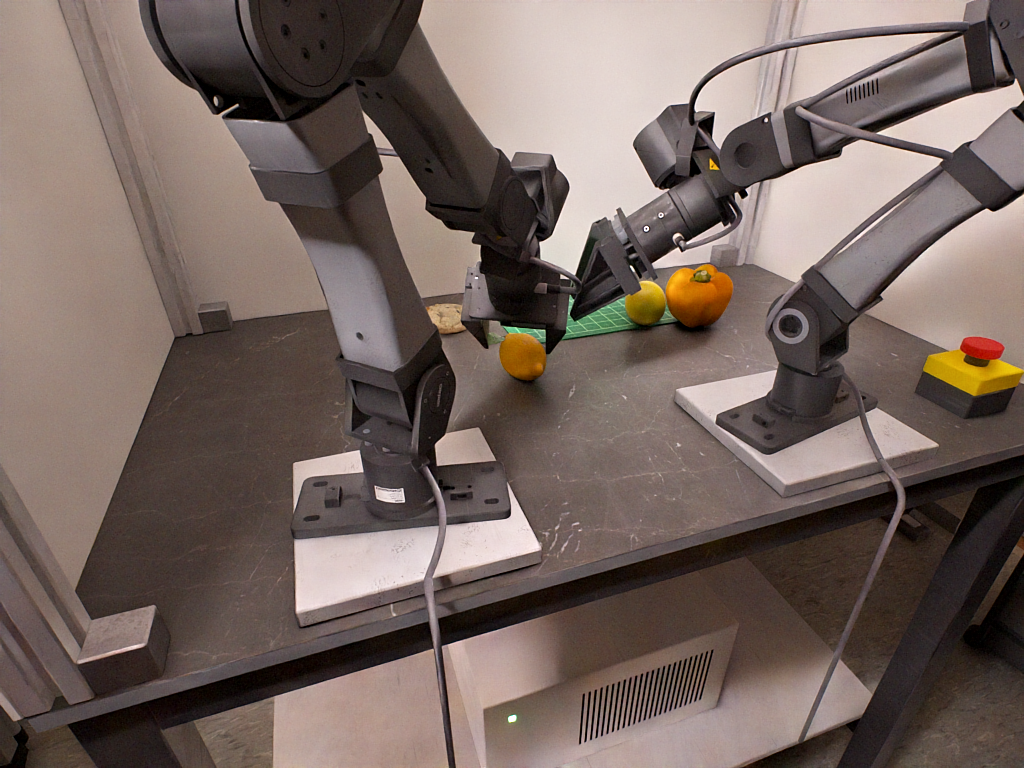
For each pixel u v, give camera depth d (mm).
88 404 557
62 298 544
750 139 569
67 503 485
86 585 477
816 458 590
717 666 984
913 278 873
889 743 1021
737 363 811
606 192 1052
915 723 1270
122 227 748
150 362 759
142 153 768
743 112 1065
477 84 896
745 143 584
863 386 753
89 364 576
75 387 537
